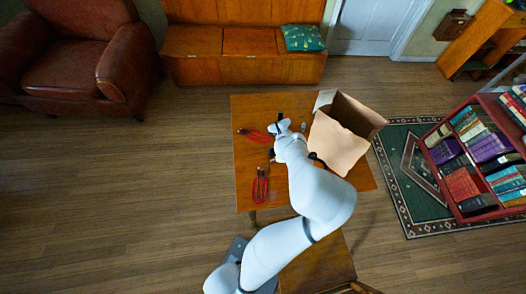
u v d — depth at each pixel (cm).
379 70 285.0
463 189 179.2
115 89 155.8
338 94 101.3
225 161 188.5
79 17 171.8
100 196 160.5
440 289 157.9
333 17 233.0
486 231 186.3
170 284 138.7
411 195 194.3
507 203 148.9
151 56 195.1
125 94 164.0
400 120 241.5
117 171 171.6
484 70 286.8
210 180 177.8
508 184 147.1
